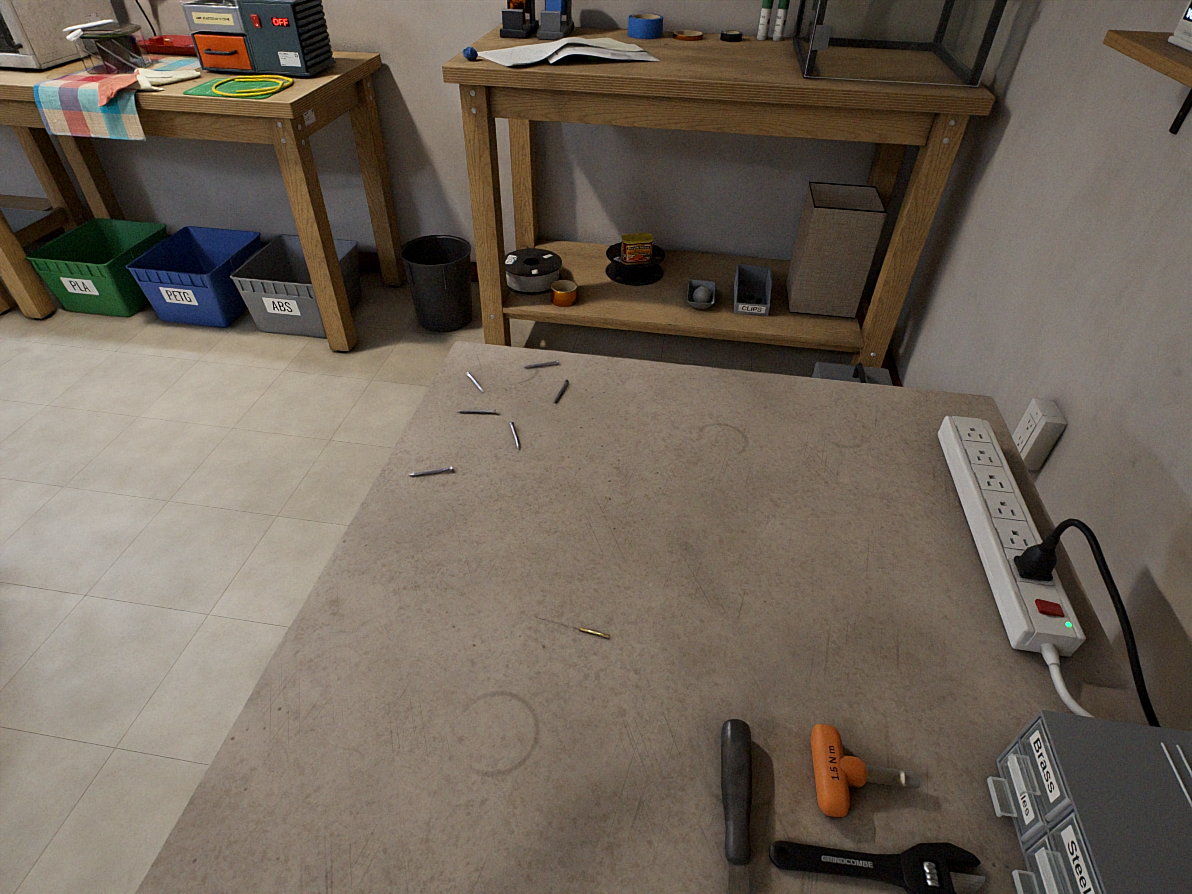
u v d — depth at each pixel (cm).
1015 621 62.7
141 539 168.6
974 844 50.5
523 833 50.6
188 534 170.1
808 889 48.1
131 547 166.6
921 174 169.0
